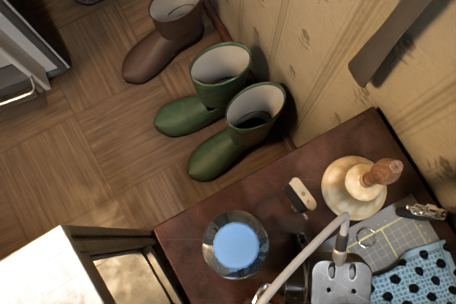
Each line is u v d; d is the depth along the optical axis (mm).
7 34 1009
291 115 1079
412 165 619
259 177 598
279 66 967
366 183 517
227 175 1239
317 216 588
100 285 587
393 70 539
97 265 1049
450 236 584
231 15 1129
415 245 580
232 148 1169
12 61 996
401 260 568
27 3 1332
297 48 807
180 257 578
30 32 1016
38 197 1225
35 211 1218
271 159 1248
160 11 1170
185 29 1176
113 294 1036
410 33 470
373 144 607
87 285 559
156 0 1121
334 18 613
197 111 1189
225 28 1265
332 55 681
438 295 556
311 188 595
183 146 1254
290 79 941
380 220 585
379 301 551
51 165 1242
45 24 1320
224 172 1241
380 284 558
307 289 389
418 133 560
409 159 618
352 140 608
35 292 557
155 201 1225
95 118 1267
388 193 594
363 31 558
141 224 1213
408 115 560
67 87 1284
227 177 1238
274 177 598
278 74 1005
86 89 1283
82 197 1226
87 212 1218
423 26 444
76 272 562
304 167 600
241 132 984
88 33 1315
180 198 1227
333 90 749
